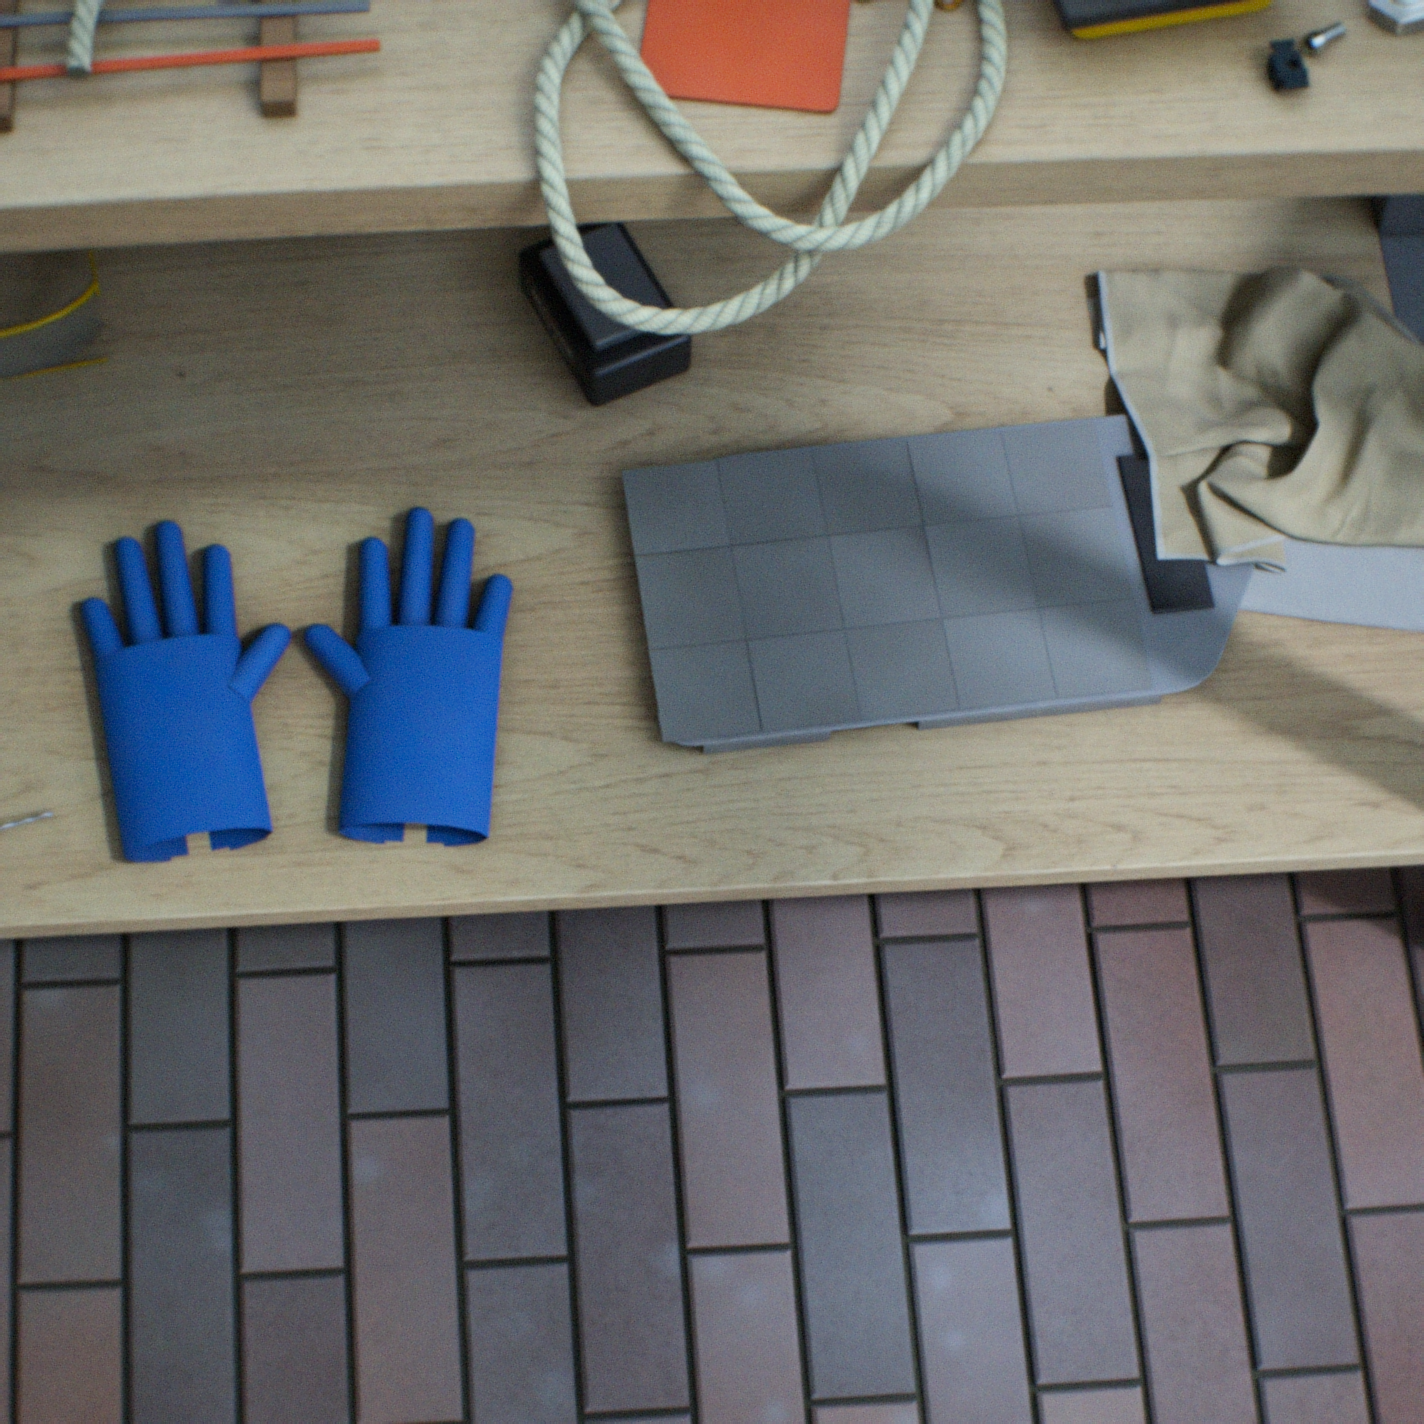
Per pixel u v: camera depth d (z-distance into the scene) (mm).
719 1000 2458
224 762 2314
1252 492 2413
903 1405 2335
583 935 2477
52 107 1650
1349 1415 2338
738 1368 2343
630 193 1653
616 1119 2418
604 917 2484
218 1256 2367
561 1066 2440
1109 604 2398
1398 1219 2400
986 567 2408
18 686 2366
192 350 2487
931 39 1680
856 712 2356
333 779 2342
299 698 2368
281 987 2454
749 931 2483
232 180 1634
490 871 2316
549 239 2485
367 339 2495
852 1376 2343
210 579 2384
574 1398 2333
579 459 2455
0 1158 2393
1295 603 2418
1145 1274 2380
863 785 2350
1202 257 2545
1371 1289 2378
